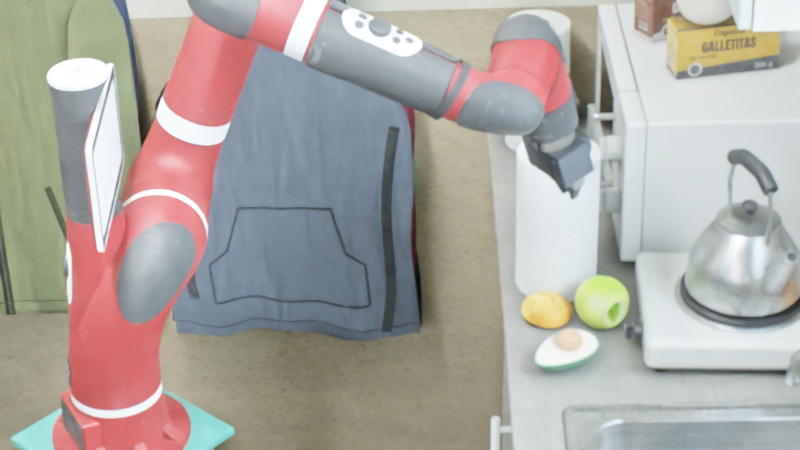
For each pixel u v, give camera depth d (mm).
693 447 2425
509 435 2976
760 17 2171
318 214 3258
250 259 3328
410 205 3227
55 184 3241
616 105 2774
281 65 3127
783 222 2680
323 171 3213
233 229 3299
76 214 2453
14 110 3177
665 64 2797
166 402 2684
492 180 3042
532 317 2640
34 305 3381
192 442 2631
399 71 2267
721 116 2629
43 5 3077
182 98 2557
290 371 3570
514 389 2517
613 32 2921
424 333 3484
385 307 3331
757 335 2463
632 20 2950
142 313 2467
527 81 2280
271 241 3304
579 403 2472
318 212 3256
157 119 2613
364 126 3162
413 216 3272
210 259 3337
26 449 2657
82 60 2409
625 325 2545
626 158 2668
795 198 2658
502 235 2883
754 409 2411
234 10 2295
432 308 3454
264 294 3361
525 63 2301
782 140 2615
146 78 3301
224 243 3315
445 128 3265
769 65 2741
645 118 2657
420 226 3370
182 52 2557
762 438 2404
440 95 2266
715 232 2496
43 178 3237
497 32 2379
